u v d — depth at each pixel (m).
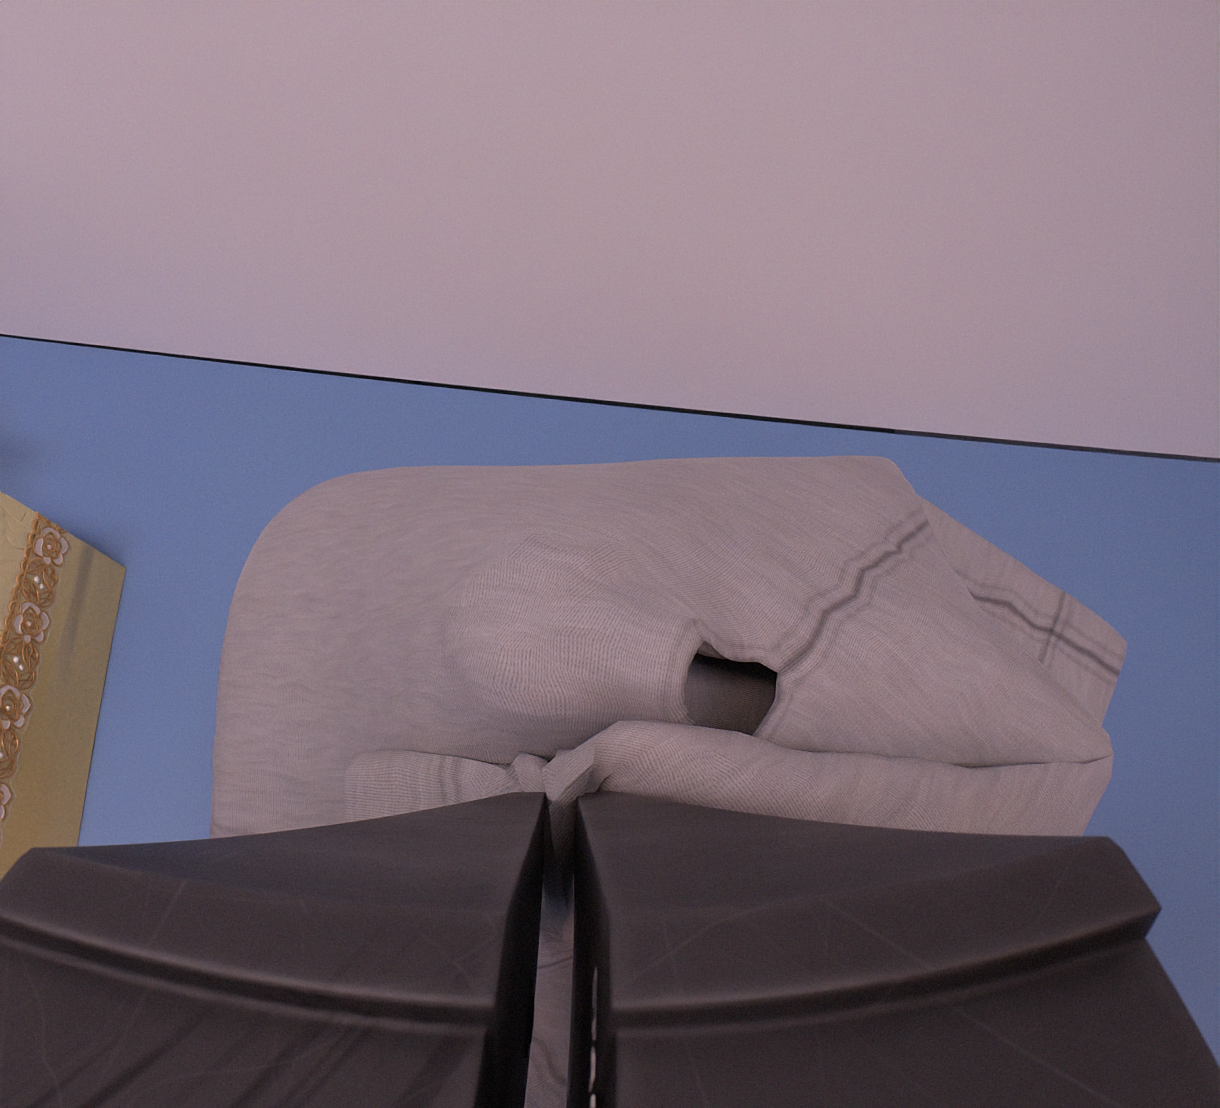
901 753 0.114
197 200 0.276
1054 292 0.155
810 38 0.148
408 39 0.195
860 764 0.097
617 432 0.255
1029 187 0.142
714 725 0.156
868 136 0.157
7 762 0.203
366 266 0.266
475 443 0.272
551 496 0.161
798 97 0.159
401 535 0.178
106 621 0.261
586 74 0.181
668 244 0.207
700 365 0.234
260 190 0.259
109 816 0.211
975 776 0.094
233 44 0.218
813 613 0.126
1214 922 0.080
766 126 0.168
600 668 0.105
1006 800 0.089
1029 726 0.103
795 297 0.199
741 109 0.168
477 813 0.074
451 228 0.237
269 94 0.227
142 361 0.368
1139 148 0.119
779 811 0.090
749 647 0.119
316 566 0.203
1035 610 0.150
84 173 0.291
